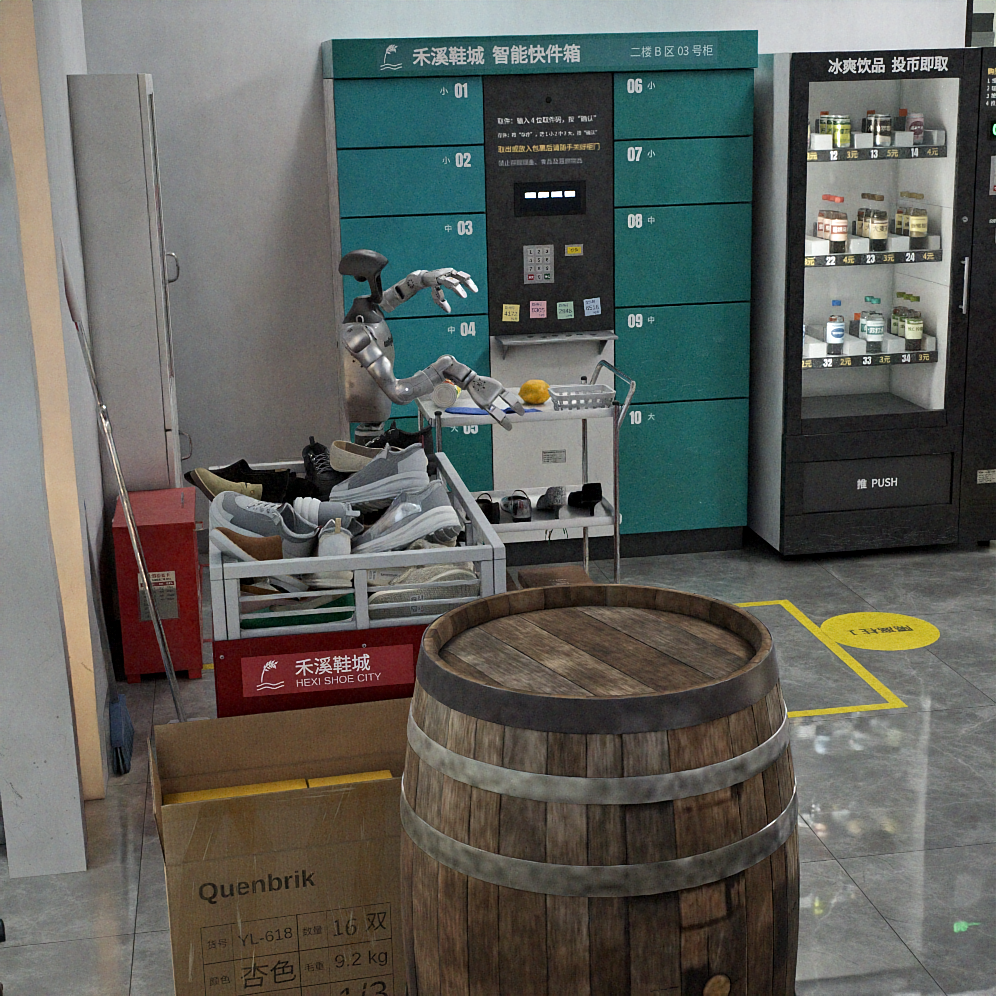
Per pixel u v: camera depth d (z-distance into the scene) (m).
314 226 6.168
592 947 2.386
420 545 3.512
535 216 5.798
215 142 6.033
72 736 3.746
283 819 2.943
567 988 2.406
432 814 2.499
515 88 5.677
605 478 6.080
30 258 3.864
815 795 4.136
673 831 2.370
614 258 5.881
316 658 3.330
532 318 5.885
